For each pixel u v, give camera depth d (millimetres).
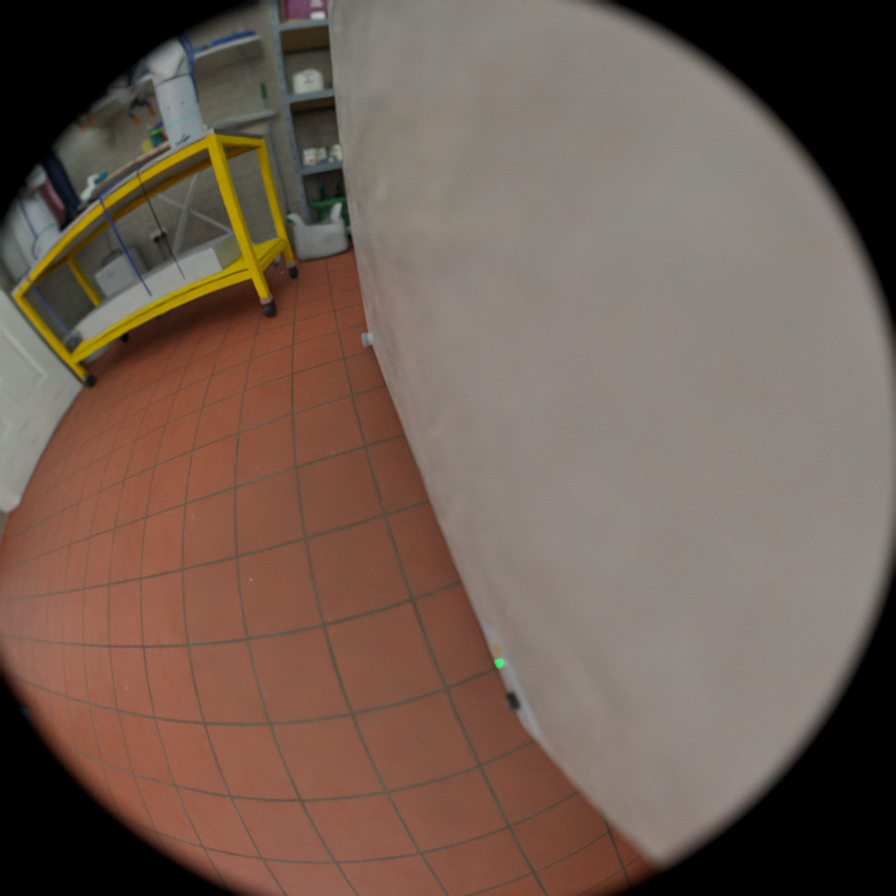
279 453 511
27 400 383
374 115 106
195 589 348
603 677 71
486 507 166
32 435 426
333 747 234
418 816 167
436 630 346
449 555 410
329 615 353
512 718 264
